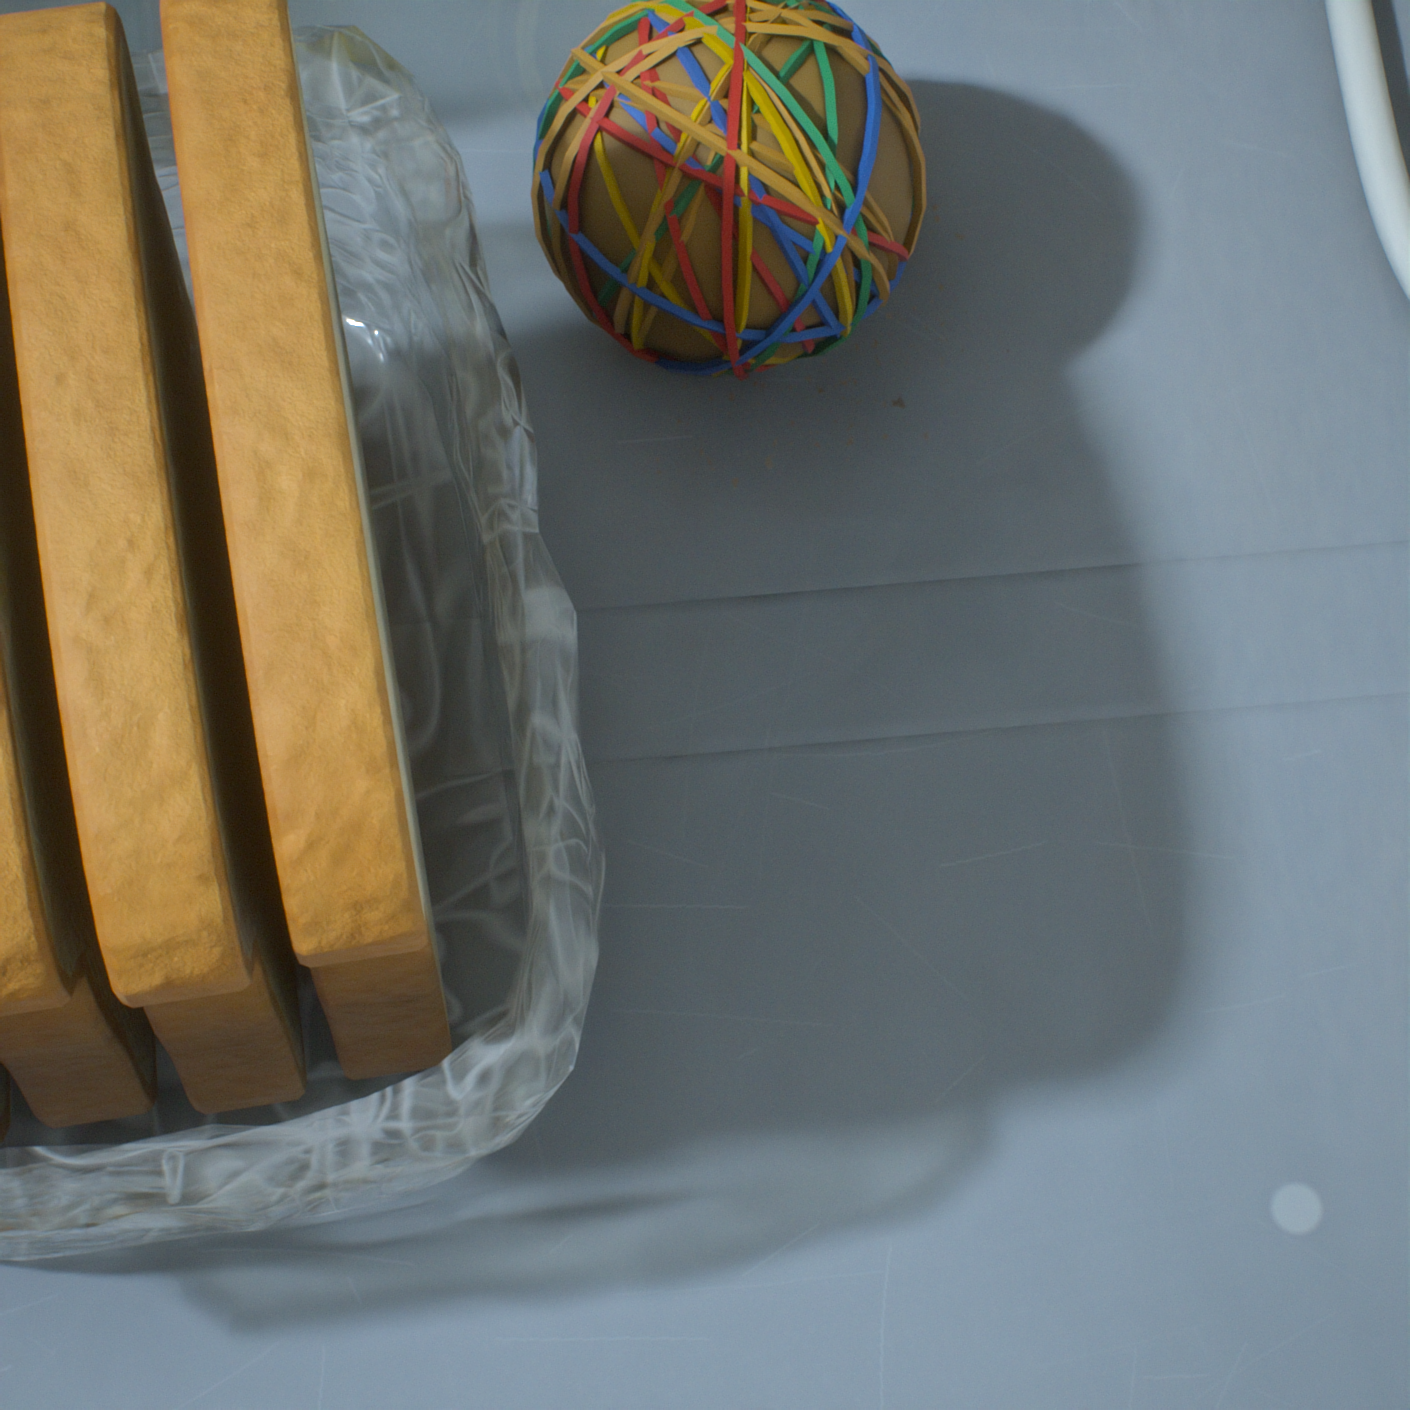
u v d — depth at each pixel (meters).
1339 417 0.440
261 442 0.319
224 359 0.322
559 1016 0.411
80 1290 0.398
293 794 0.314
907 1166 0.406
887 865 0.418
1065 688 0.426
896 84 0.413
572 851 0.417
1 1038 0.351
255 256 0.325
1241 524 0.434
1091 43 0.457
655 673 0.425
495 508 0.432
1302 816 0.422
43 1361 0.395
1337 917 0.417
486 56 0.453
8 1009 0.325
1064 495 0.435
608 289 0.409
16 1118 0.405
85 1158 0.403
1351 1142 0.408
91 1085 0.376
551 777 0.421
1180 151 0.452
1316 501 0.436
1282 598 0.431
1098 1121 0.408
